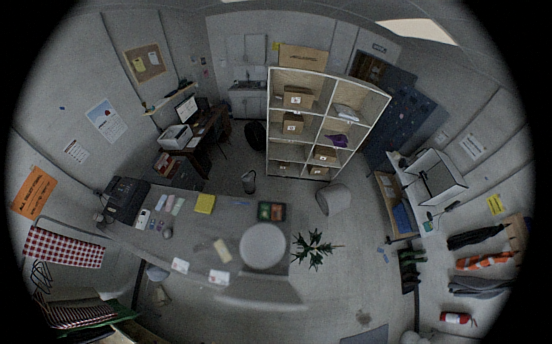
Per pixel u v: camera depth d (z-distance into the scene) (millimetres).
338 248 1521
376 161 2169
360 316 955
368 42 1407
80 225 450
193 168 1638
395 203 1654
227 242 723
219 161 2325
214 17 1325
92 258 412
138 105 984
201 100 1838
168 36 907
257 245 639
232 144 2607
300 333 912
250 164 2303
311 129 1538
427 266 945
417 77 1090
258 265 567
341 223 1728
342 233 1641
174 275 1206
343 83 1040
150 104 1154
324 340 830
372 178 2250
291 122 1312
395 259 1343
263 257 600
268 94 975
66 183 343
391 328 738
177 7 625
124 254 907
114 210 636
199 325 892
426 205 1064
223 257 668
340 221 1746
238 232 763
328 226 1705
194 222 776
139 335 491
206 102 1898
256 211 849
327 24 1351
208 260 650
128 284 838
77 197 447
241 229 775
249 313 1057
